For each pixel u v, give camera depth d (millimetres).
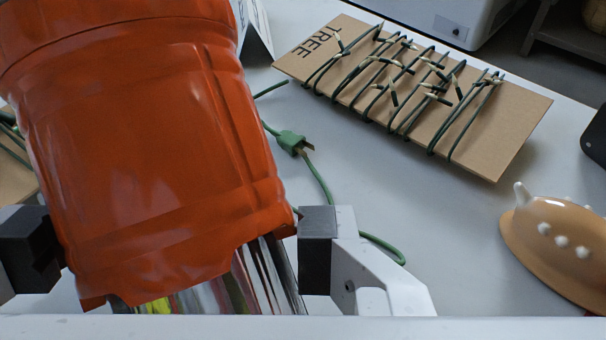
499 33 1828
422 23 1765
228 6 113
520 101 470
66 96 88
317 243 97
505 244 390
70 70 88
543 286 364
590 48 1547
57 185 91
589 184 428
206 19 101
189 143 91
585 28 1625
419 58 499
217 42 104
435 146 434
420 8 1727
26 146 98
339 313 357
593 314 346
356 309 77
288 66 527
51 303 373
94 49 87
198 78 95
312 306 361
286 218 107
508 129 445
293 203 429
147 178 87
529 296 359
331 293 102
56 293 379
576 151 455
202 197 91
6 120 472
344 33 566
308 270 100
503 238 387
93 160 87
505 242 385
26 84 91
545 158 451
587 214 338
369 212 418
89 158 87
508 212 400
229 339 60
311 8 656
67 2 84
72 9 84
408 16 1792
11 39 86
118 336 60
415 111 467
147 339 60
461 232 400
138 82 89
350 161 460
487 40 1801
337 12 646
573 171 439
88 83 87
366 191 434
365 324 63
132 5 88
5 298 103
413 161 456
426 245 393
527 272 372
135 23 89
